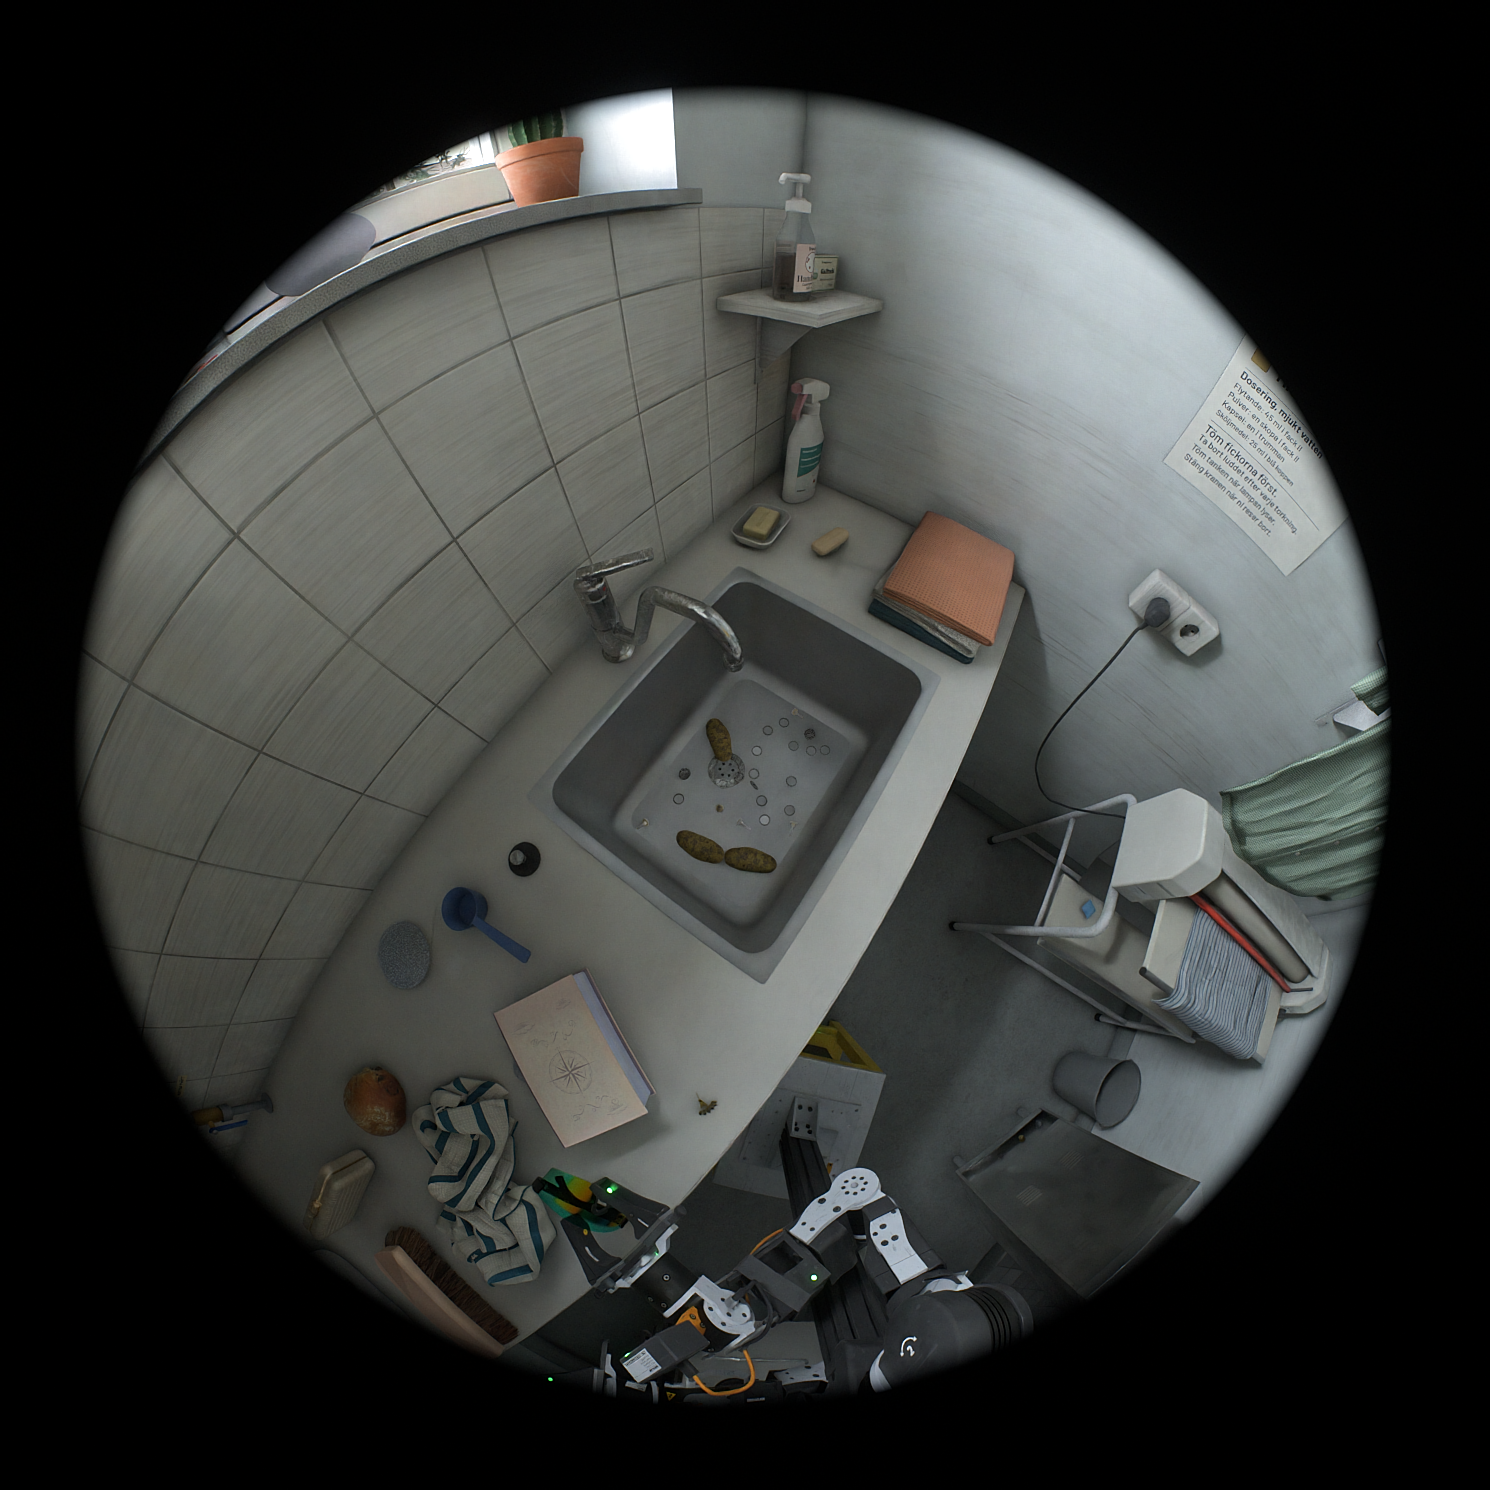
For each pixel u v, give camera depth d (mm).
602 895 484
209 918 232
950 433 556
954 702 592
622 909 478
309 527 216
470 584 397
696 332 408
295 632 249
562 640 587
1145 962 534
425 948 447
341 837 389
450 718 474
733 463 676
